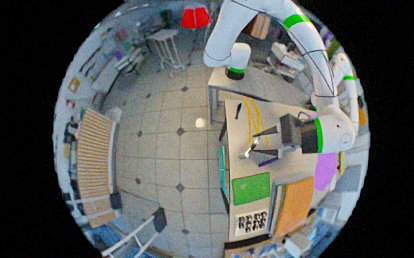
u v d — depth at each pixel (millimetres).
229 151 394
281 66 1020
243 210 331
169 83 1535
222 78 582
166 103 1425
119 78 1801
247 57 402
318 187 312
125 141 1286
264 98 544
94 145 719
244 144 400
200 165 1199
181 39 2134
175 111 1384
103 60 956
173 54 1827
